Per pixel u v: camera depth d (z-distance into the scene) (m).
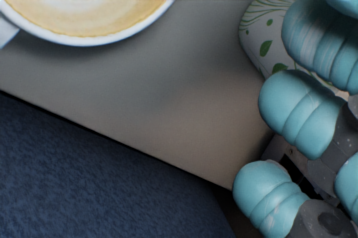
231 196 1.017
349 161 0.083
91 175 0.318
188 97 0.352
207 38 0.321
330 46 0.073
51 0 0.168
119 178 0.342
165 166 0.413
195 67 0.334
